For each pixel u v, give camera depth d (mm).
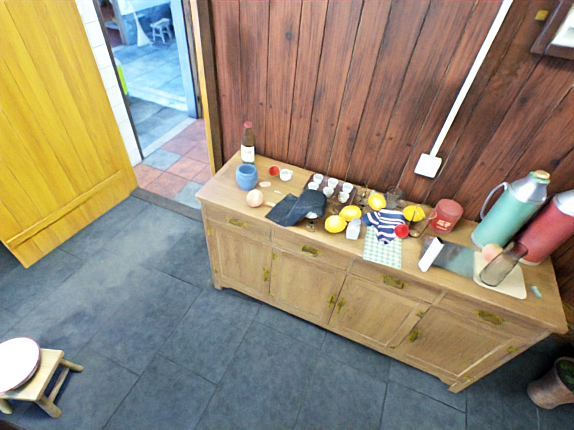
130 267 2227
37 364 1475
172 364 1789
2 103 1673
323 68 1376
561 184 1292
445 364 1635
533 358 1949
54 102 1900
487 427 1668
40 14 1670
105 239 2387
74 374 1721
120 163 2546
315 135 1610
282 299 1885
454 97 1245
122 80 3619
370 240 1395
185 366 1786
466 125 1295
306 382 1767
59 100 1921
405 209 1481
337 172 1704
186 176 2976
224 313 2027
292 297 1823
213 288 2151
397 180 1588
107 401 1641
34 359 1479
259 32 1388
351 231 1360
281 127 1663
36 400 1399
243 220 1530
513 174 1343
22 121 1789
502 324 1279
